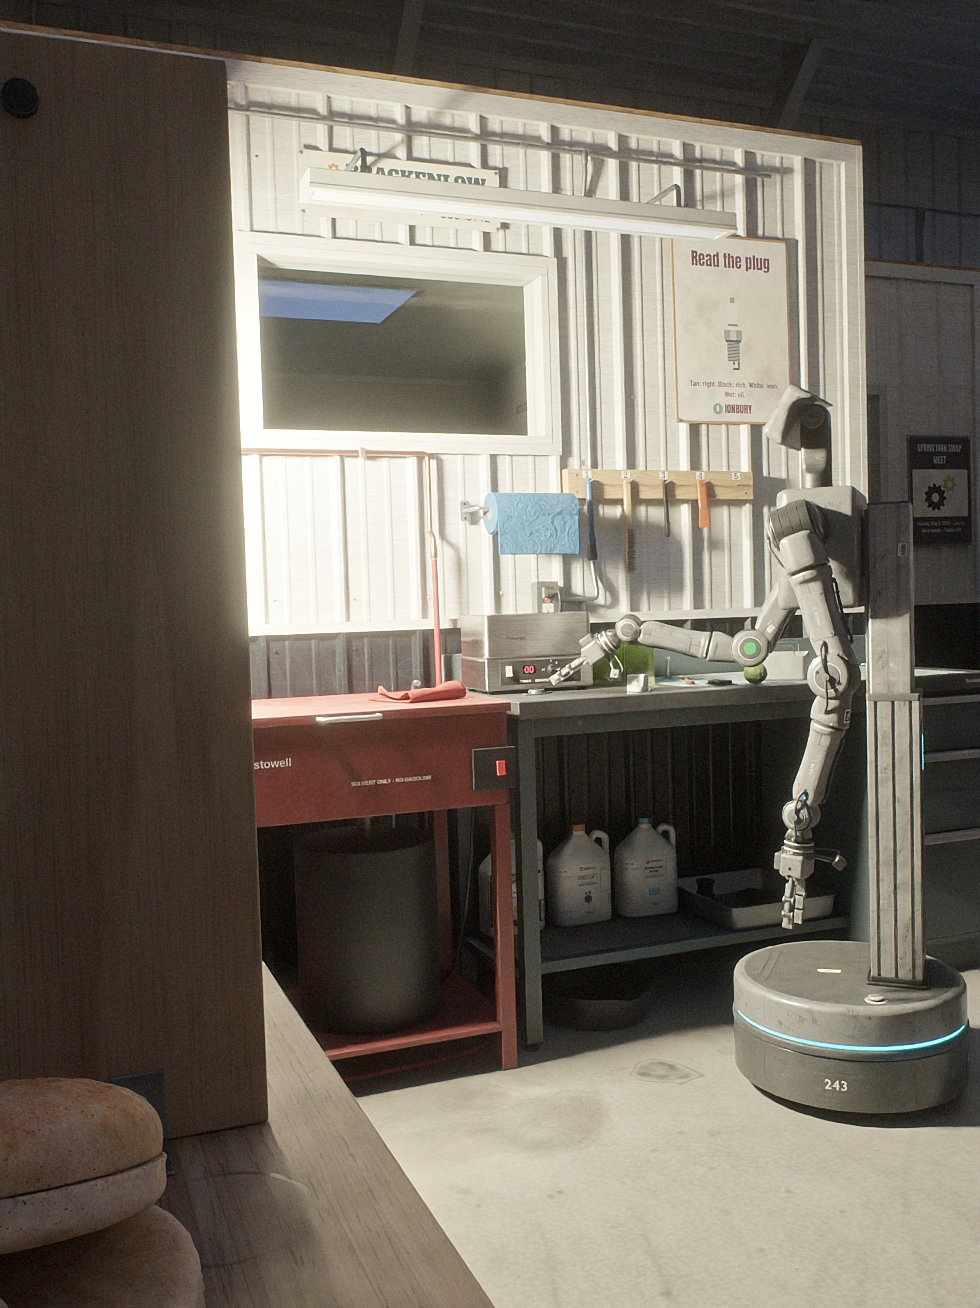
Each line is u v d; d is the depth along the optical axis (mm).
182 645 536
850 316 3901
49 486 513
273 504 3244
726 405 3734
